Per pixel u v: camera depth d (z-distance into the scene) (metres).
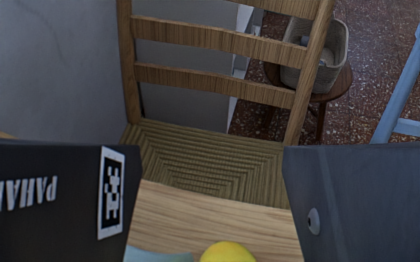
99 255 0.052
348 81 1.286
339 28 1.360
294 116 0.719
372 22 2.252
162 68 0.656
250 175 0.696
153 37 0.622
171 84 0.680
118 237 0.066
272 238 0.333
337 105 1.560
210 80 0.686
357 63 1.856
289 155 0.101
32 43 0.518
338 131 1.432
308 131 1.393
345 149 0.057
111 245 0.060
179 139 0.717
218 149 0.726
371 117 1.547
